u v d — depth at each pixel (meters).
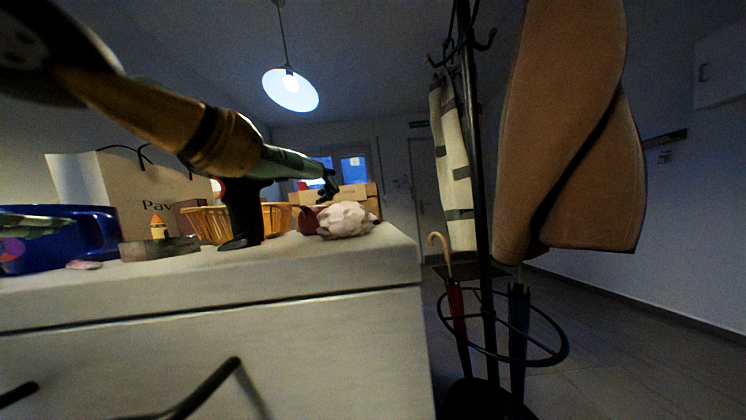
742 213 0.665
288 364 0.113
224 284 0.106
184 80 1.091
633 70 0.883
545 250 0.364
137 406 0.112
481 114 0.513
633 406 0.545
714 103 0.650
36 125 0.583
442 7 0.975
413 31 1.087
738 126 0.651
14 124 0.547
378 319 0.112
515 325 0.447
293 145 1.993
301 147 2.006
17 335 0.107
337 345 0.112
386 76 1.416
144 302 0.106
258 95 1.466
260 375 0.113
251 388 0.113
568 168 0.256
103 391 0.111
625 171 0.225
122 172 0.278
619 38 0.208
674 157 0.798
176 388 0.112
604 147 0.233
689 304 0.811
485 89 1.715
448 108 0.531
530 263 1.674
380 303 0.111
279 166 0.151
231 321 0.109
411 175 2.105
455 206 0.518
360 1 0.906
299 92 0.955
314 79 1.366
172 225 0.337
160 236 0.253
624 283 1.025
